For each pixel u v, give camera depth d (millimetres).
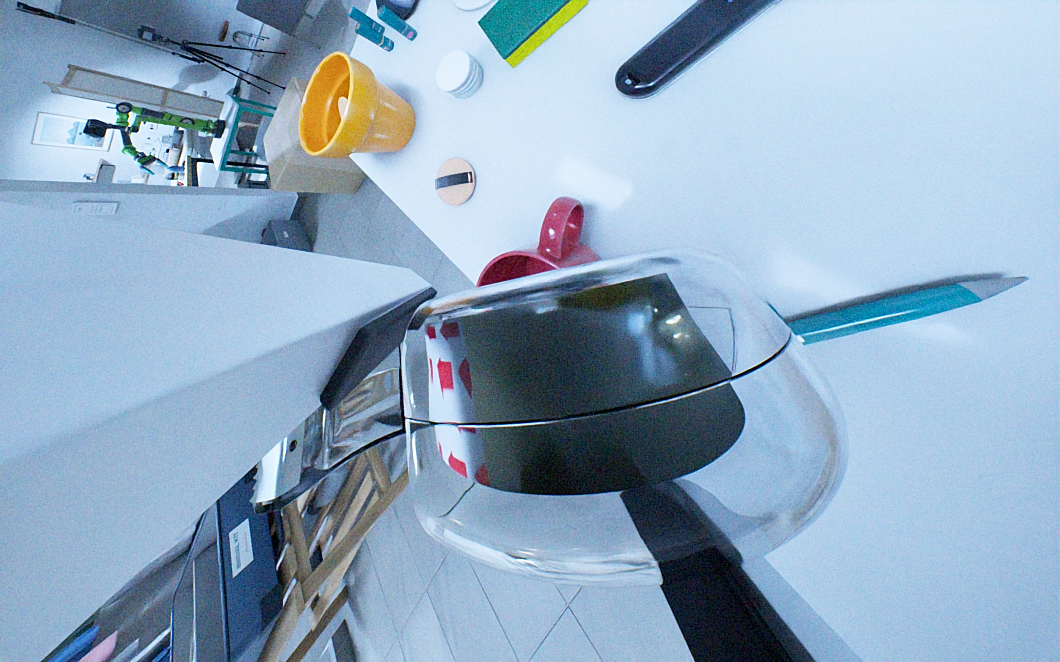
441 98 372
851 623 126
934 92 138
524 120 284
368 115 303
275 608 731
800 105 165
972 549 113
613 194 220
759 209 168
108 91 2876
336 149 304
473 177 304
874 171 145
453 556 961
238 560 775
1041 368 111
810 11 170
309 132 364
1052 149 117
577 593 732
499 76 316
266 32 4397
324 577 802
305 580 785
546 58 281
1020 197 120
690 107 199
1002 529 110
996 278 120
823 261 150
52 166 3878
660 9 223
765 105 175
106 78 2939
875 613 123
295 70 3090
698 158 191
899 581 121
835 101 157
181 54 4201
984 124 128
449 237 320
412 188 377
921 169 136
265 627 706
